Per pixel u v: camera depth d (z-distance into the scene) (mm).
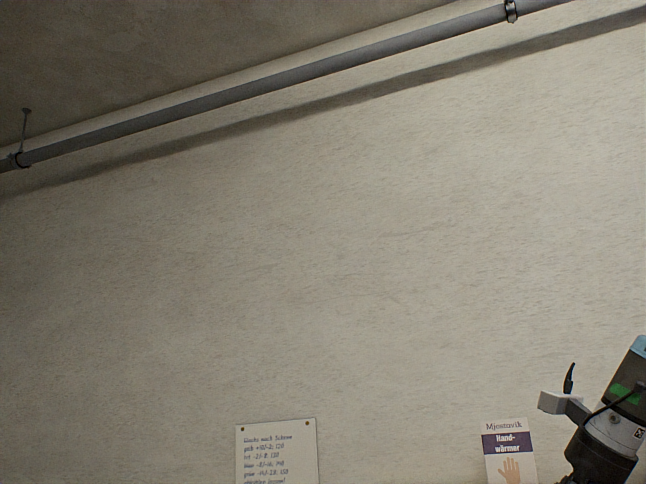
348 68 1483
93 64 1722
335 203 1517
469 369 1262
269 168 1632
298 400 1388
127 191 1811
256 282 1533
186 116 1637
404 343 1334
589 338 1192
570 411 766
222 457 1416
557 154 1336
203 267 1612
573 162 1316
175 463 1459
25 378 1732
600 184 1279
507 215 1336
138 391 1567
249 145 1685
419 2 1565
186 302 1598
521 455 1100
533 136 1371
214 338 1528
